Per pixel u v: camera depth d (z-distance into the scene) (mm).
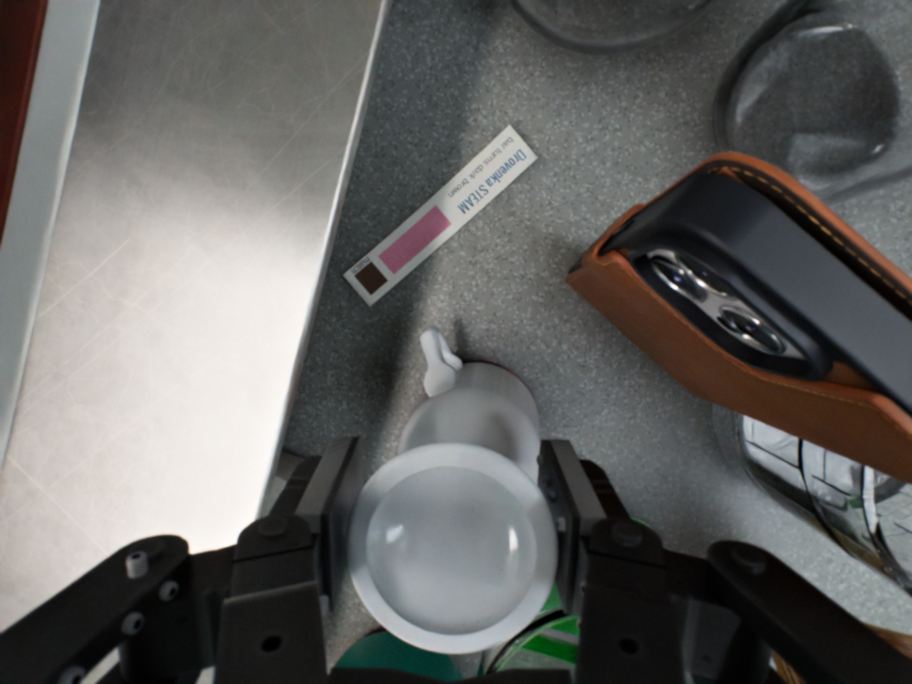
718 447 239
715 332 131
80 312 177
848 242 88
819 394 106
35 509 182
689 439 239
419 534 119
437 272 243
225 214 172
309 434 252
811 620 77
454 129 239
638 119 233
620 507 112
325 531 101
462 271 242
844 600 238
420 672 220
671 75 231
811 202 87
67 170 175
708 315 131
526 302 241
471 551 118
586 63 234
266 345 173
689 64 231
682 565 95
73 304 177
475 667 252
